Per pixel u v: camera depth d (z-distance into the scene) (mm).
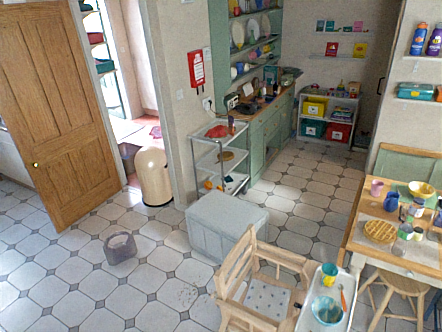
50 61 2476
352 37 3707
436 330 1731
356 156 3889
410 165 2338
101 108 3042
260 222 2330
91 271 2490
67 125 2729
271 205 3113
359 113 4102
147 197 3139
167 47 2266
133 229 2905
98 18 4559
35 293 2330
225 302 1338
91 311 2173
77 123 2817
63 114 2672
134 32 4786
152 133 4814
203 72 2676
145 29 2214
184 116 2647
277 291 1582
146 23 2184
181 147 2711
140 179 3047
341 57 3781
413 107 2156
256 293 1568
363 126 4158
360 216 1820
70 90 2685
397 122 2258
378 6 3426
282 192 3298
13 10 2165
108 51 4805
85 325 2083
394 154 2359
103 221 3030
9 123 2304
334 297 1339
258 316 1305
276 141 4002
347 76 3952
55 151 2682
